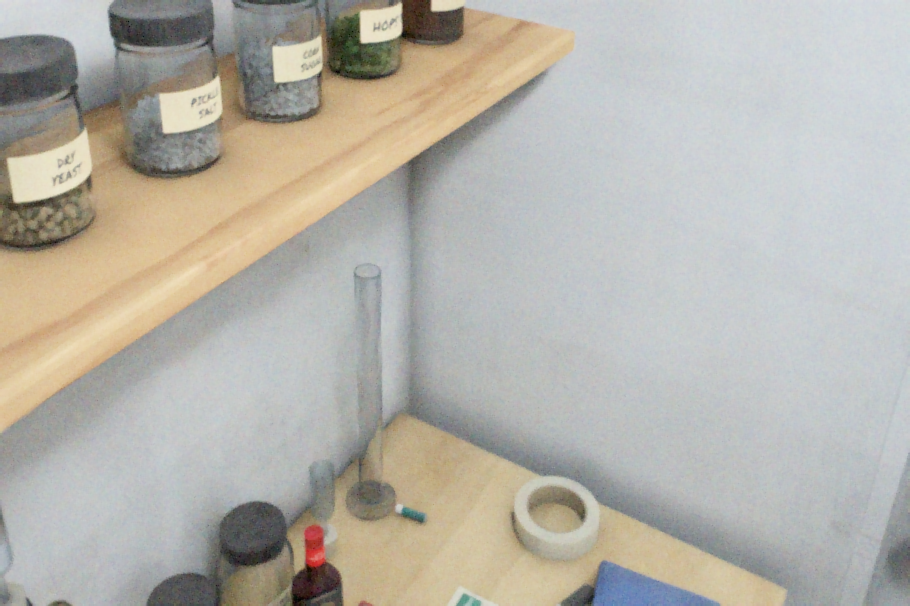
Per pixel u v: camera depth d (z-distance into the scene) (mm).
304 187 647
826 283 992
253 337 1019
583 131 1078
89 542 871
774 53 934
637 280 1112
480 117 1146
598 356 1183
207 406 978
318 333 1132
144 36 603
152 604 894
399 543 1157
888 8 863
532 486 1211
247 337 1010
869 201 938
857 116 914
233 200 626
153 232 585
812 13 901
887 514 1052
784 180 976
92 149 685
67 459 822
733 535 1175
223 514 1050
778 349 1049
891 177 918
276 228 610
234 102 774
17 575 799
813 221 976
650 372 1151
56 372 477
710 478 1162
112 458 872
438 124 769
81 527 857
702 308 1081
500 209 1180
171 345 907
